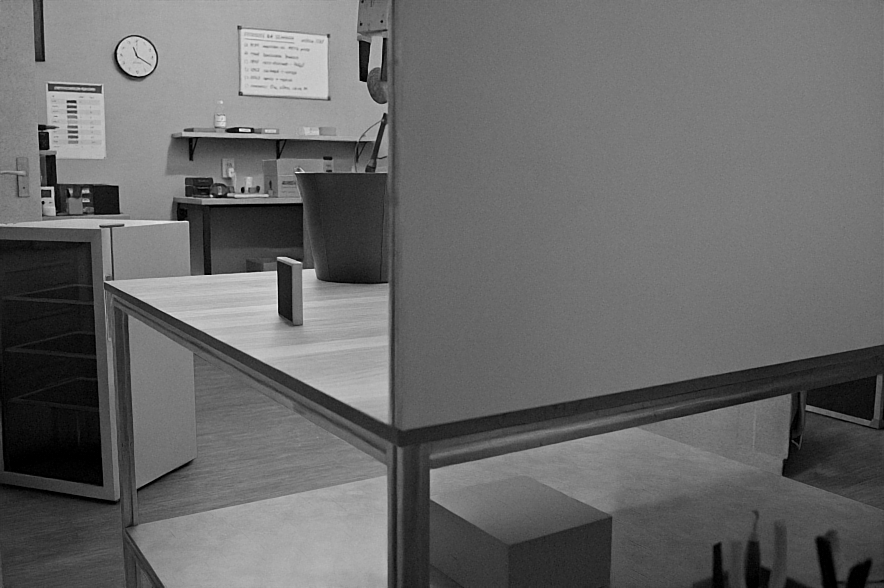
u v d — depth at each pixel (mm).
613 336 913
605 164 879
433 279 784
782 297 1062
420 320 781
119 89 5107
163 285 1810
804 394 3124
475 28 777
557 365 876
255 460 3083
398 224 766
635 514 2017
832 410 3641
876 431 3455
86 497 2708
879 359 1227
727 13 952
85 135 5031
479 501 1723
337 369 1033
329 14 5760
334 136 5623
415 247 770
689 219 956
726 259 997
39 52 4843
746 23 970
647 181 914
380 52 5994
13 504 2639
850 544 1843
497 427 851
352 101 5924
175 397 2922
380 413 842
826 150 1077
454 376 809
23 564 2229
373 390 932
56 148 4955
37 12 4813
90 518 2541
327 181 1804
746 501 2096
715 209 977
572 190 860
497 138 804
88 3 4958
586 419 929
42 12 4818
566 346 879
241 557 1777
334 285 1825
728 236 994
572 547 1601
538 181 836
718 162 971
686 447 2521
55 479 2706
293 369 1031
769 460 2891
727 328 1012
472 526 1612
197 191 5149
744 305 1024
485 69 788
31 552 2302
